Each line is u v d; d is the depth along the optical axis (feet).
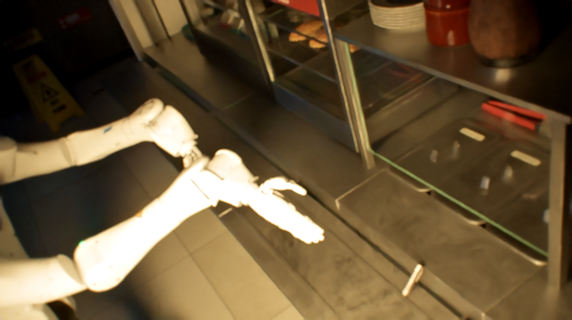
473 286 3.829
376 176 5.034
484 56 3.294
